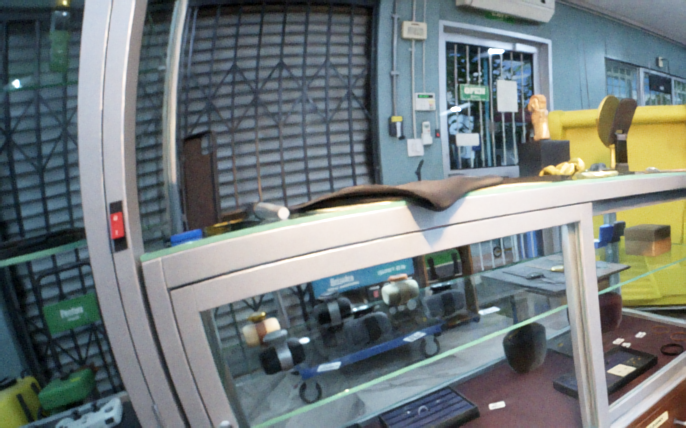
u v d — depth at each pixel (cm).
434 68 248.3
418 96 240.3
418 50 235.4
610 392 96.3
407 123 239.4
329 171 205.0
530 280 91.8
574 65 357.4
